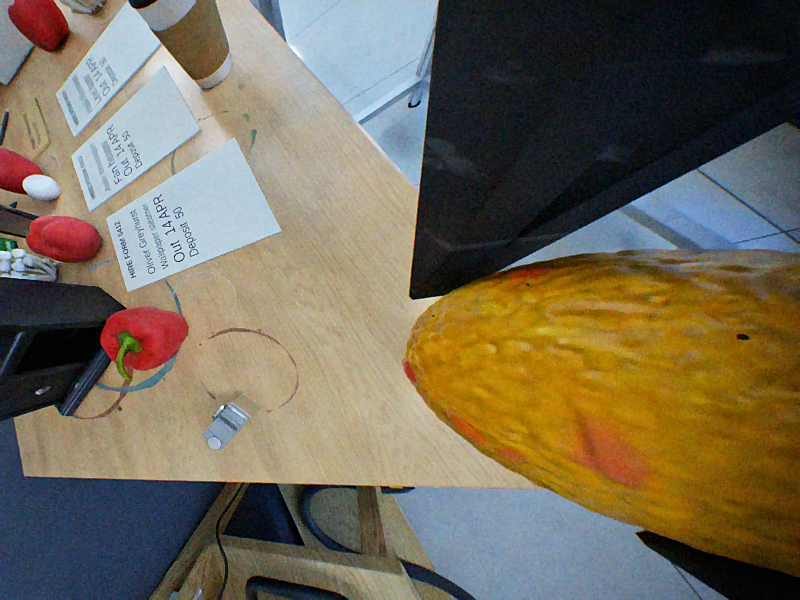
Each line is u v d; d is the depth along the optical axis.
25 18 0.376
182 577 0.489
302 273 0.211
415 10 0.922
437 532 0.812
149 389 0.287
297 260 0.213
